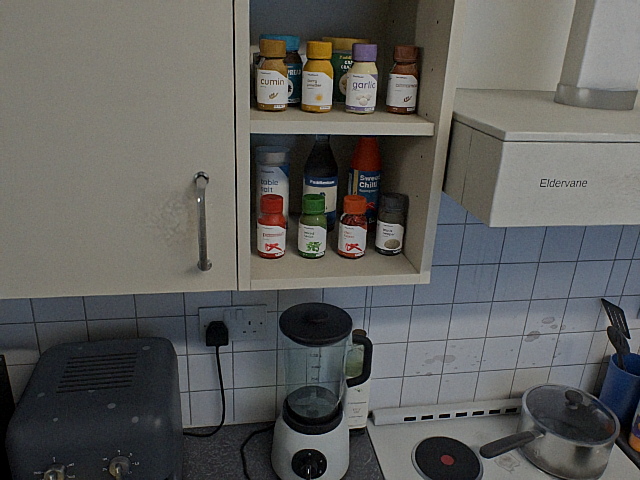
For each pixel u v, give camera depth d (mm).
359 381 1074
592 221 686
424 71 799
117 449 848
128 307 1113
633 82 875
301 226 854
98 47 640
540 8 1031
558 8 1037
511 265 1236
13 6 609
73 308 1093
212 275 777
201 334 1154
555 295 1291
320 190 942
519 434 1124
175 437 948
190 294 1125
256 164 934
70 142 675
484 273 1232
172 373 999
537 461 1185
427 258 828
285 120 724
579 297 1306
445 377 1329
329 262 862
